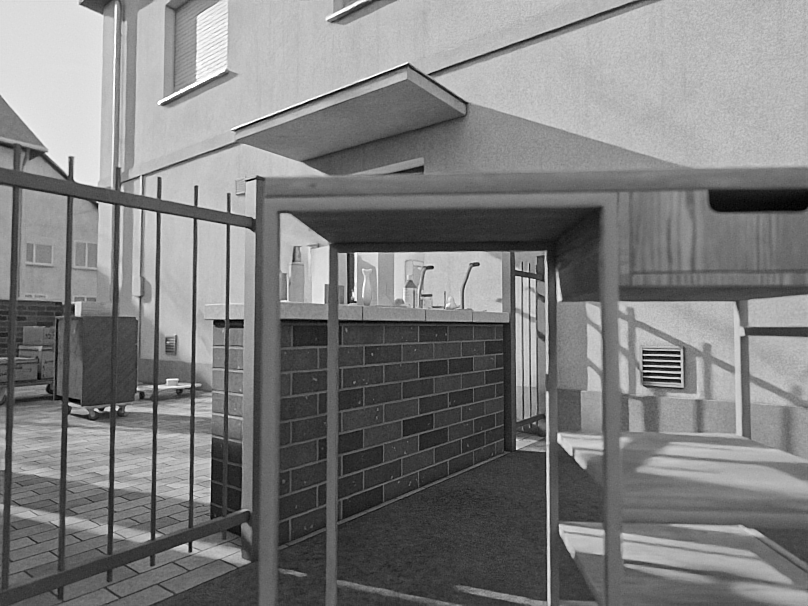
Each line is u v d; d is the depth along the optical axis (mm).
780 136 2841
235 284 5762
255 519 1652
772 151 2861
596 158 3433
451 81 4135
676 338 3117
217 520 1568
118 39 7475
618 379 821
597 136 3434
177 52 6923
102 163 7850
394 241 1326
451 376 2639
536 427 3613
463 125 4056
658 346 3159
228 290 1621
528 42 3749
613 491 816
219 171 6011
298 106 4089
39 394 5739
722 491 828
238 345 1880
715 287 836
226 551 1720
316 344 1915
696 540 1181
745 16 2955
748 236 812
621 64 3356
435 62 4202
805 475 918
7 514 1162
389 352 2250
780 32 2855
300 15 5245
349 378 2050
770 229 810
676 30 3168
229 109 5930
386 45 4552
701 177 824
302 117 4078
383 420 2208
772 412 2816
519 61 3786
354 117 4077
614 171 834
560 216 1025
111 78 7754
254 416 1659
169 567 1605
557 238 1278
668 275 820
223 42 6291
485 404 2911
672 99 3169
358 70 4744
